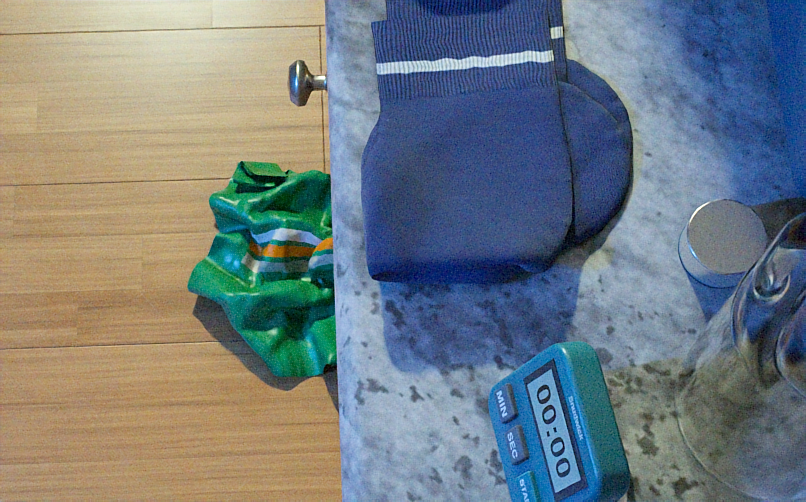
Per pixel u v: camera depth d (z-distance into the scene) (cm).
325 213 173.9
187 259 171.9
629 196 77.5
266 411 166.4
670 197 77.6
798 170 73.8
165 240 172.5
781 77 76.0
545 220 75.5
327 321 168.9
